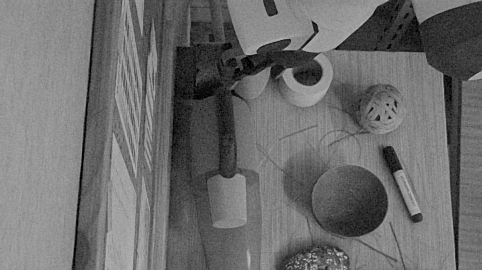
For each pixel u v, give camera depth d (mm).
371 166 926
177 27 1307
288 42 511
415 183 919
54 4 266
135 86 493
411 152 931
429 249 895
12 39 210
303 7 484
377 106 881
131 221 499
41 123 251
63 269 300
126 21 427
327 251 867
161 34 740
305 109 950
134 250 533
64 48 287
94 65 347
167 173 854
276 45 518
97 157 334
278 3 500
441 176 921
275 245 899
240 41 514
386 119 886
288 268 863
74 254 325
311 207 857
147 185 636
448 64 470
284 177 924
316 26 491
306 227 905
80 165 333
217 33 1201
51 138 268
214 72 874
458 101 1086
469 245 1011
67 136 299
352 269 889
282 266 891
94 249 321
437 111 946
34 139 242
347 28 494
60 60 280
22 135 226
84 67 335
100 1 357
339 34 505
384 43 1359
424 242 897
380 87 889
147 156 616
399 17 1265
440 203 911
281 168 927
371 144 935
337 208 902
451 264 889
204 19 1948
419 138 936
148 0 583
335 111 948
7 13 204
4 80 204
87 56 342
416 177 921
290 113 948
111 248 393
